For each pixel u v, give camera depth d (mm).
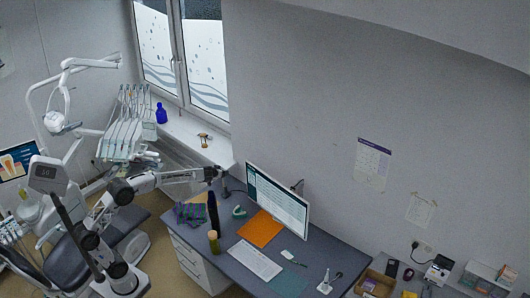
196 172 2265
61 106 3336
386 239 2138
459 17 1077
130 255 3013
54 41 3019
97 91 3628
